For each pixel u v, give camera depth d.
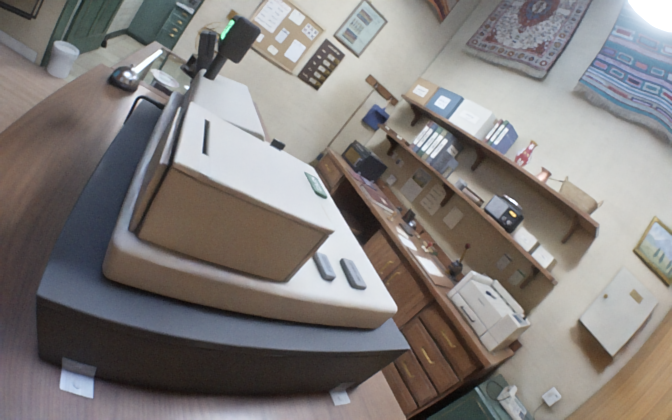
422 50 2.893
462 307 1.307
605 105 1.464
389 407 0.365
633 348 0.808
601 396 0.727
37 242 0.220
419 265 1.584
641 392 0.377
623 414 0.369
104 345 0.153
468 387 1.420
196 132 0.198
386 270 1.734
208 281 0.194
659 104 1.087
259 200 0.184
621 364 0.819
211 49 0.565
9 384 0.089
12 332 0.130
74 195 0.309
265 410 0.259
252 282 0.215
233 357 0.208
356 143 2.790
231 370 0.220
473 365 1.098
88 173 0.358
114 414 0.153
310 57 2.546
